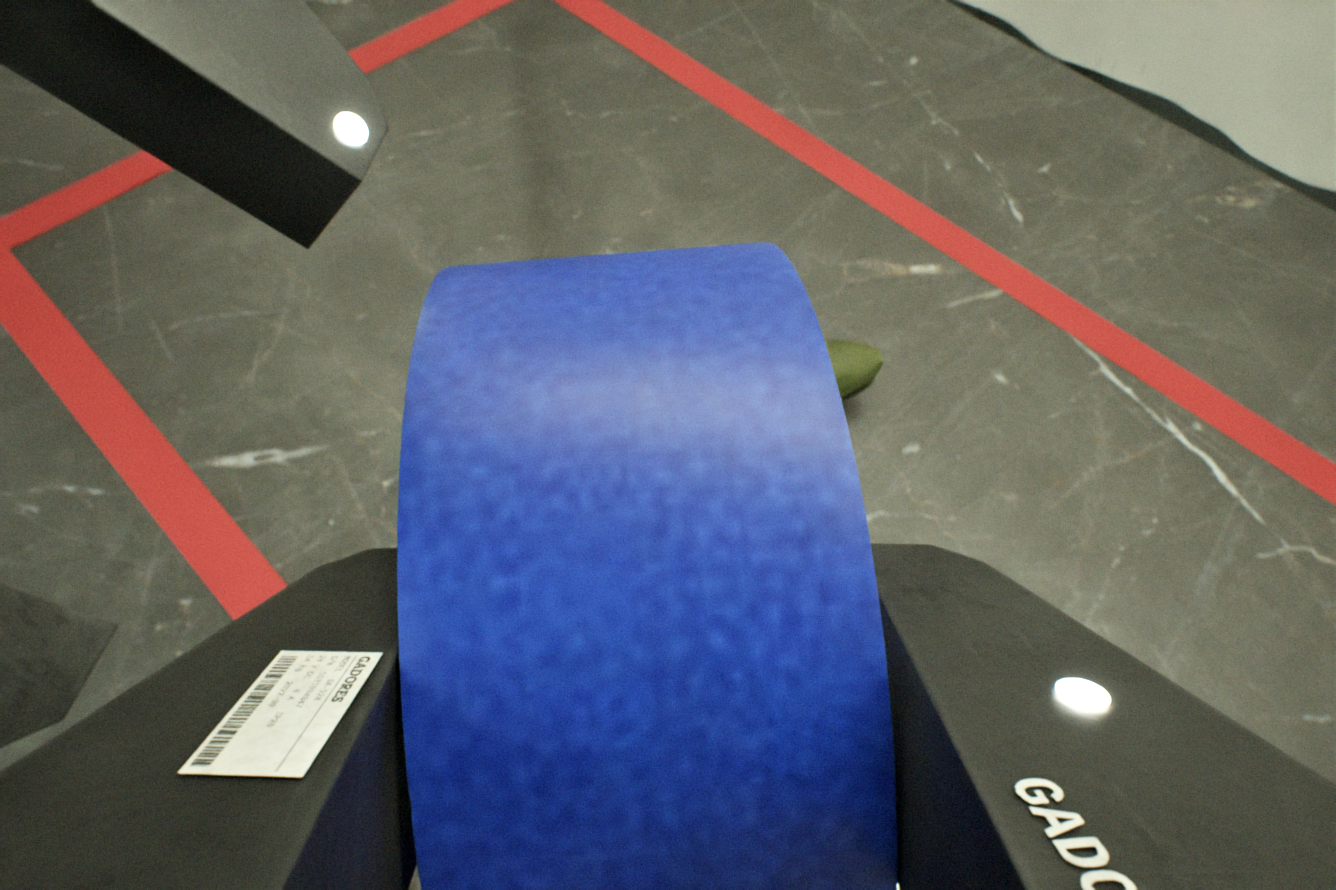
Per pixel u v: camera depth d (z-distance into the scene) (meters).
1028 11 0.697
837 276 0.552
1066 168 0.623
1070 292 0.558
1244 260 0.585
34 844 0.064
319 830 0.067
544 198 0.571
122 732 0.076
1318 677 0.429
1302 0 0.578
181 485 0.443
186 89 0.112
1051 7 0.678
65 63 0.114
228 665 0.086
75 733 0.076
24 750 0.372
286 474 0.450
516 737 0.086
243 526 0.433
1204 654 0.432
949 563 0.106
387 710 0.084
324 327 0.502
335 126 0.119
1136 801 0.068
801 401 0.097
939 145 0.627
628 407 0.096
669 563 0.089
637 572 0.088
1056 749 0.074
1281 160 0.633
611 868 0.088
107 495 0.437
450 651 0.086
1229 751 0.074
